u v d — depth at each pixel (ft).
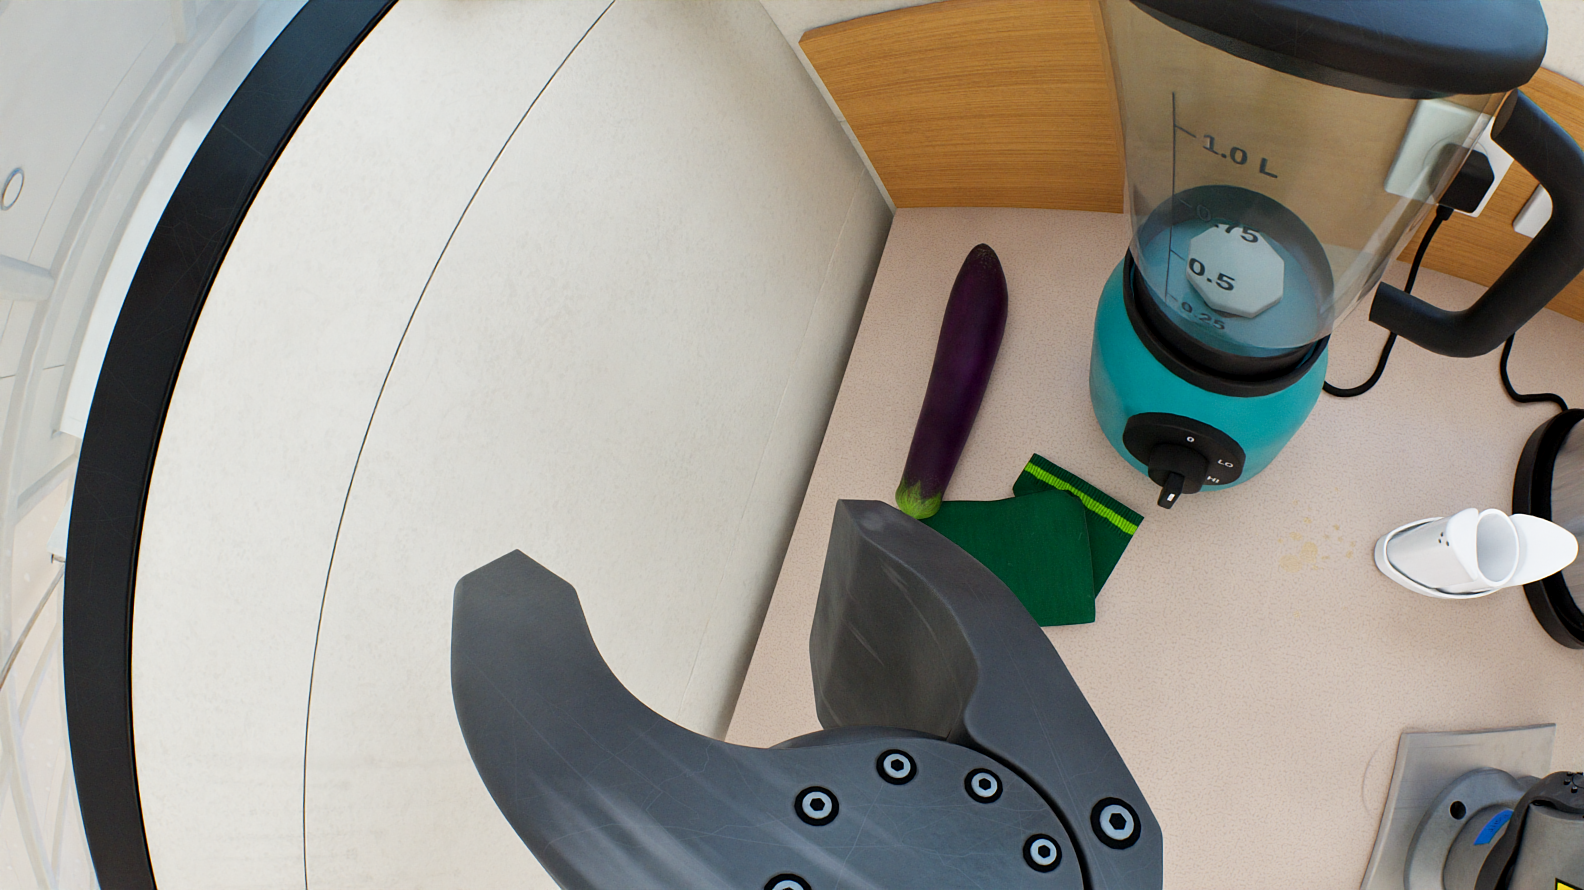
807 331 1.400
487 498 0.751
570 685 0.220
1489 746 0.375
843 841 0.170
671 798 0.177
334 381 0.521
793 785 0.190
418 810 0.664
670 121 0.875
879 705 0.388
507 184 0.661
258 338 0.422
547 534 0.859
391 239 0.542
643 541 1.056
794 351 1.369
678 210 0.952
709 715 1.358
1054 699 0.239
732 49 0.942
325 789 0.521
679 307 1.014
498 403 0.740
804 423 1.475
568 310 0.810
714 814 0.174
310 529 0.516
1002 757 0.209
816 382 1.485
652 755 0.193
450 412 0.675
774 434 1.367
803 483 1.532
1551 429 0.401
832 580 0.463
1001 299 1.169
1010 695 0.241
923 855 0.166
